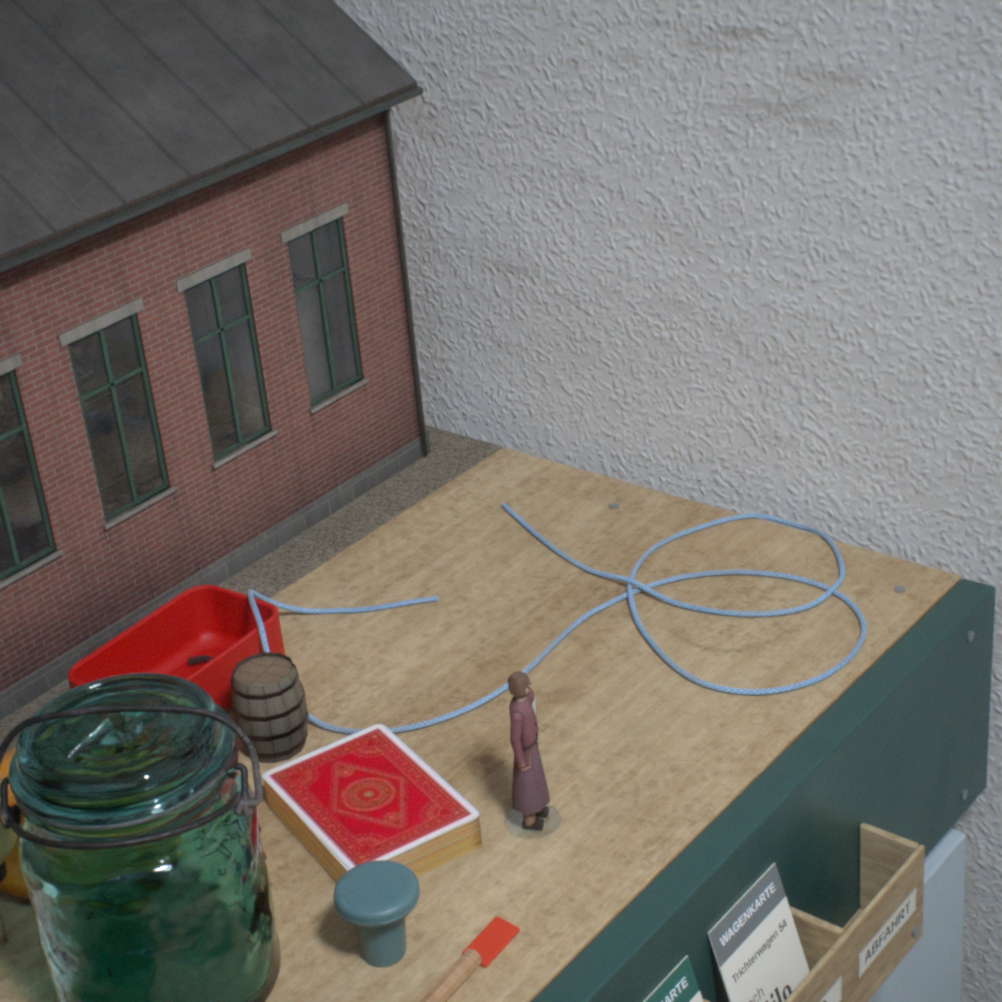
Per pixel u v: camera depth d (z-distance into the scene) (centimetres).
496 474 113.1
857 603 97.3
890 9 89.8
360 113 101.6
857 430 101.4
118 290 93.5
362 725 91.3
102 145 92.4
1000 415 95.5
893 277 95.9
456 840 81.5
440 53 108.2
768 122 96.5
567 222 107.7
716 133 98.8
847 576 99.7
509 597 100.6
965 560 100.7
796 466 105.0
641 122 101.4
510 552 104.8
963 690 97.9
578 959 76.1
